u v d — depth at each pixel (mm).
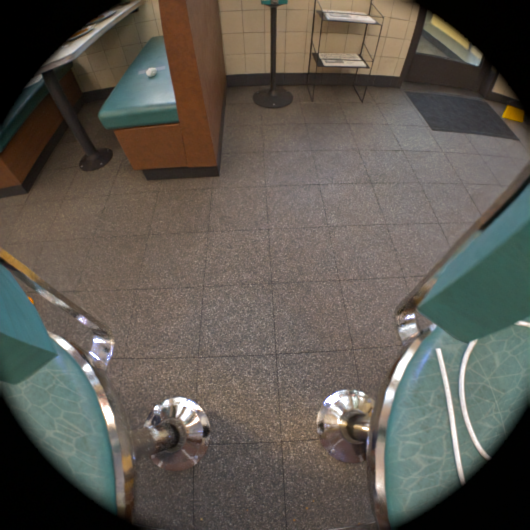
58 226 1328
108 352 323
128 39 1646
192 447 812
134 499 230
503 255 97
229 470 801
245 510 737
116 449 233
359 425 689
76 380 248
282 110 1852
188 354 998
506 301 109
